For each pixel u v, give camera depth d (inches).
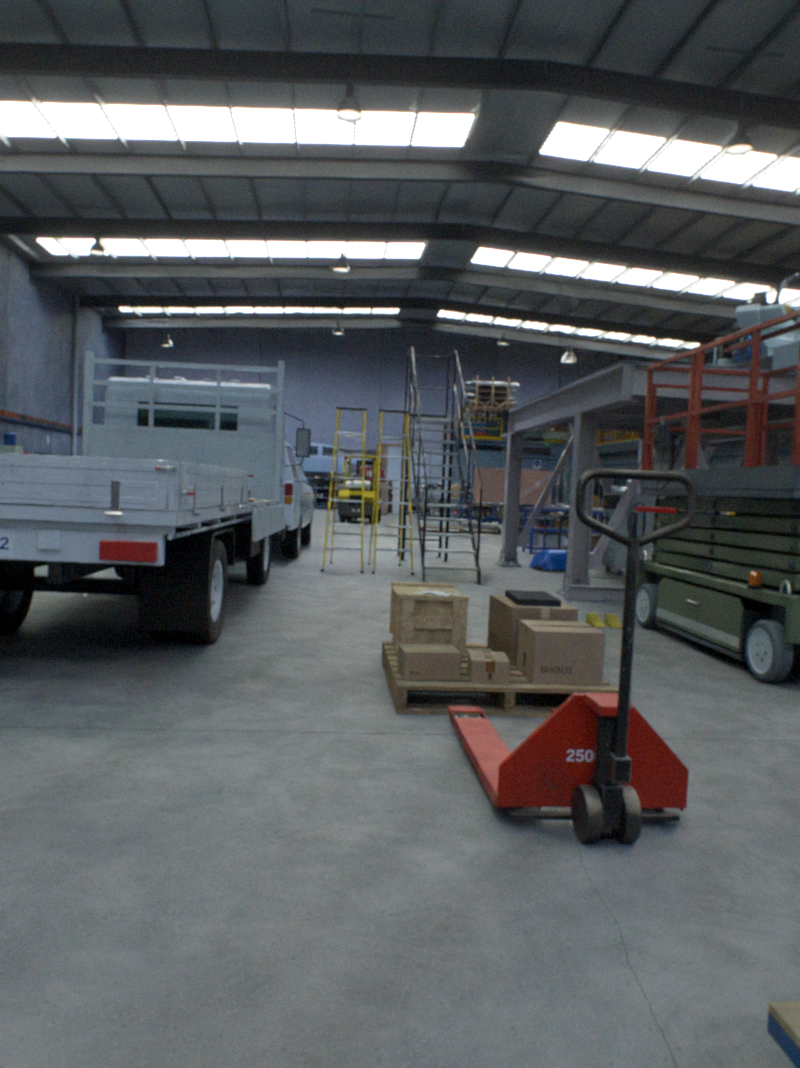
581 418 355.80
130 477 153.82
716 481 228.66
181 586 200.19
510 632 180.07
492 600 197.90
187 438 321.17
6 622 213.72
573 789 106.60
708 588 261.14
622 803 102.60
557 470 496.79
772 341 375.87
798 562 196.33
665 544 272.17
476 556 398.70
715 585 232.40
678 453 455.47
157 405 319.89
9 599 224.57
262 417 327.20
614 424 498.12
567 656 164.44
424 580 384.76
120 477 153.76
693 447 244.28
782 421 351.75
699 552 247.03
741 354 391.07
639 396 303.60
